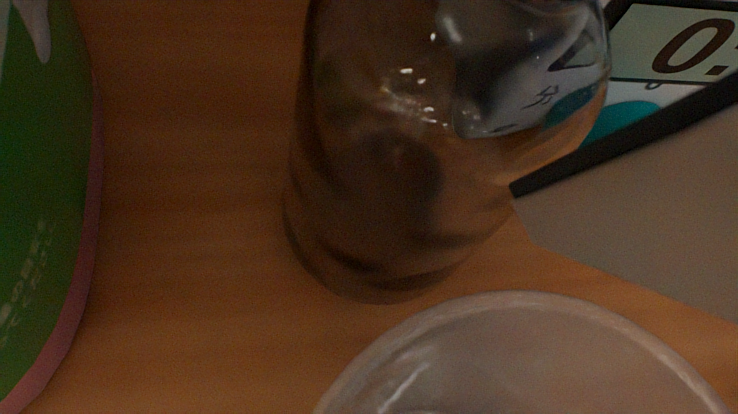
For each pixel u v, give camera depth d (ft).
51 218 0.287
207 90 0.457
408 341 0.414
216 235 0.414
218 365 0.380
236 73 0.469
